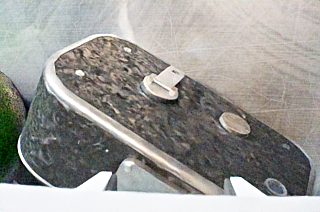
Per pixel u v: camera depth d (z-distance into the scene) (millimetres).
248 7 209
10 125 226
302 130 224
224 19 214
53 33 244
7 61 260
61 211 71
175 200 79
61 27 241
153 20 225
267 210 75
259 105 226
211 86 230
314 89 214
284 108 223
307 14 202
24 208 71
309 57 209
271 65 216
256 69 219
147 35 229
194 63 227
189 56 227
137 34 230
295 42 209
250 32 213
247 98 227
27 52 253
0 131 219
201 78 230
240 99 228
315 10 200
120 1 226
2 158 220
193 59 227
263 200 80
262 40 213
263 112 227
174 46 227
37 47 250
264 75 219
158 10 222
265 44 213
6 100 229
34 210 71
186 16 219
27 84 262
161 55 231
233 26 214
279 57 214
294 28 206
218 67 225
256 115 229
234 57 220
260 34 212
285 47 211
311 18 202
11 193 78
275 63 215
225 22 215
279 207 76
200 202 78
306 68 212
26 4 241
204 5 215
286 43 210
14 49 255
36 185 291
